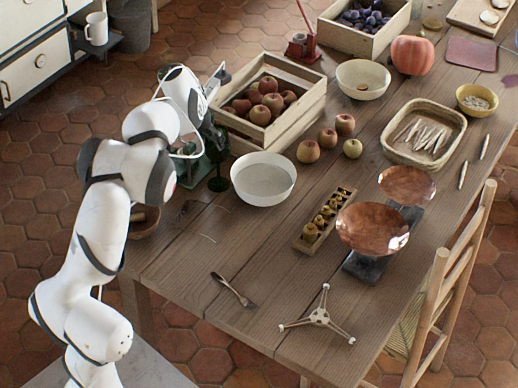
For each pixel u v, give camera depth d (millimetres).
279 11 4621
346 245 1976
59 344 1577
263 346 1934
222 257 2149
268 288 2068
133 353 1929
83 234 1501
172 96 1921
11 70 3559
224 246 2179
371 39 2793
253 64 2597
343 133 2519
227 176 2392
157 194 1556
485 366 2774
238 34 4421
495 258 3177
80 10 4136
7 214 3339
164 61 4224
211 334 2887
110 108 3902
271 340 1943
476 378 2735
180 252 2161
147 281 2093
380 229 2061
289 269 2117
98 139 1588
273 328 1971
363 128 2575
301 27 4487
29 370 2746
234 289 2064
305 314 2005
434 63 2869
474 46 2956
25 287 3036
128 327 1548
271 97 2478
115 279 3078
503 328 2902
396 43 2708
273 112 2467
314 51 2847
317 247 2166
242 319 1991
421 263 2135
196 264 2129
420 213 2248
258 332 1961
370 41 2800
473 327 2907
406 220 2208
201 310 2013
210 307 2019
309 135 2542
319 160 2451
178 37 4397
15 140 3717
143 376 1879
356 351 1918
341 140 2525
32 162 3596
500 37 3026
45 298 1560
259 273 2106
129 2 4177
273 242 2191
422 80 2784
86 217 1498
